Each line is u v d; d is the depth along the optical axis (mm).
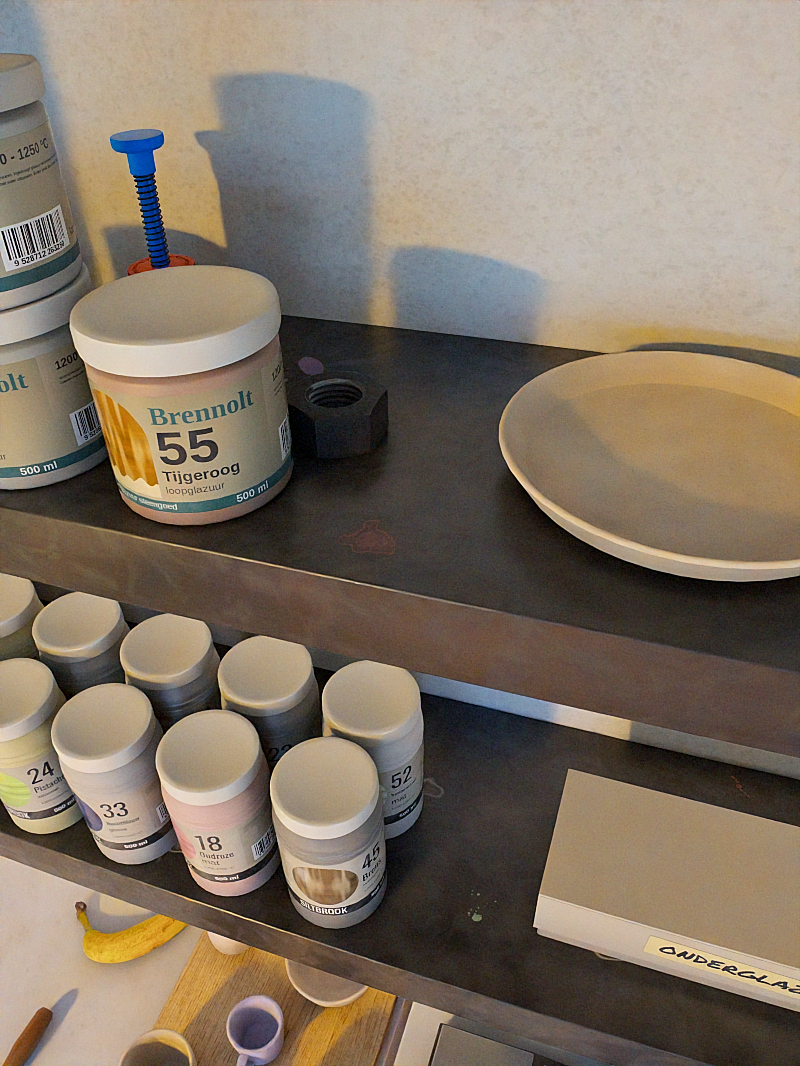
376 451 447
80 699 623
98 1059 966
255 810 592
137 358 340
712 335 508
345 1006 996
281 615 394
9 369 385
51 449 417
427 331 567
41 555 428
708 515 386
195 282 392
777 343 497
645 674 341
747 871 575
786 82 415
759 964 531
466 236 521
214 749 584
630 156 462
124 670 662
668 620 340
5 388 390
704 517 384
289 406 439
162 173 562
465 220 515
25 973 1049
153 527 399
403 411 481
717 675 329
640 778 716
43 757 634
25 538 424
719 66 421
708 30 413
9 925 1101
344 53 477
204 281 393
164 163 557
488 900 632
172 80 520
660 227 480
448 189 507
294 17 474
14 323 374
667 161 457
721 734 348
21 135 344
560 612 345
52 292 383
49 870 702
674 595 351
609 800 626
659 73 432
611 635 335
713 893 564
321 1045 961
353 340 559
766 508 389
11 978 1044
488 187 498
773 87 419
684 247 482
